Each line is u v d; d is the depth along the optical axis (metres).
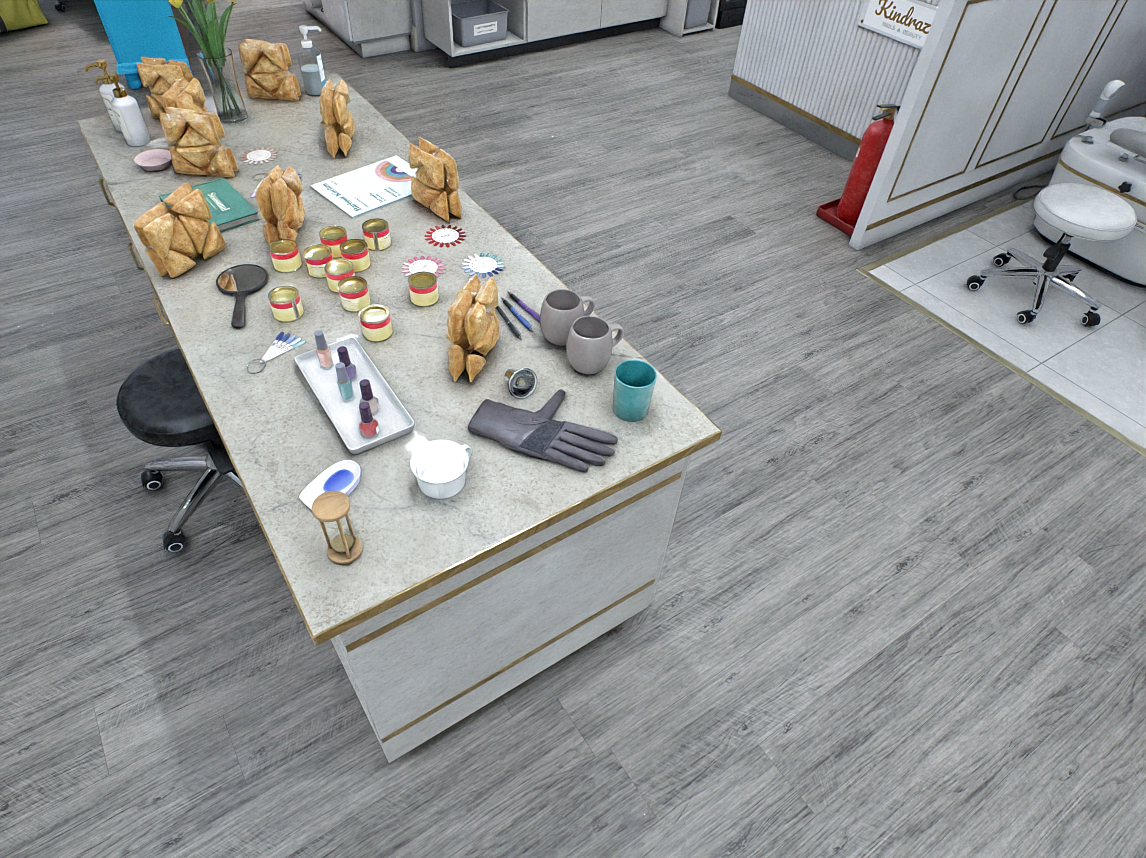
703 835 1.620
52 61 4.389
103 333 2.700
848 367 2.741
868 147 3.182
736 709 1.820
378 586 1.137
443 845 1.585
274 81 2.277
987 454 2.460
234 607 1.956
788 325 2.903
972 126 3.175
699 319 2.906
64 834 1.570
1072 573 2.142
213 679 1.818
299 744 1.719
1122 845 1.641
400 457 1.321
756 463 2.389
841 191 3.679
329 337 1.543
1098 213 2.710
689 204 3.528
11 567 2.011
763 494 2.300
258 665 1.847
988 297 3.093
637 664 1.891
